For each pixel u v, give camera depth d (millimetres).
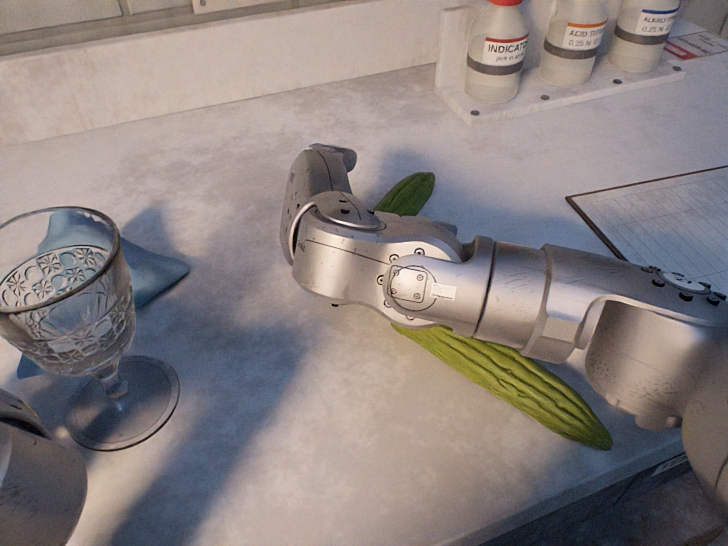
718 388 220
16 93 631
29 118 654
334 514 352
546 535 485
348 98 739
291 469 374
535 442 385
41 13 610
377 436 390
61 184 610
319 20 707
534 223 551
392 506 355
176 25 671
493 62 657
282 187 600
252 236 544
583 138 661
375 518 350
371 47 758
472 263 299
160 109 706
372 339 451
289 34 704
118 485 367
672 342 271
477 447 383
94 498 361
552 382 380
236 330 460
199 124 697
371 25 737
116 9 635
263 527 347
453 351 405
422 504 356
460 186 597
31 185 610
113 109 684
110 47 637
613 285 285
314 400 411
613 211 556
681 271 494
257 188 599
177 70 682
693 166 618
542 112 706
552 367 429
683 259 505
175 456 381
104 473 373
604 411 401
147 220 564
